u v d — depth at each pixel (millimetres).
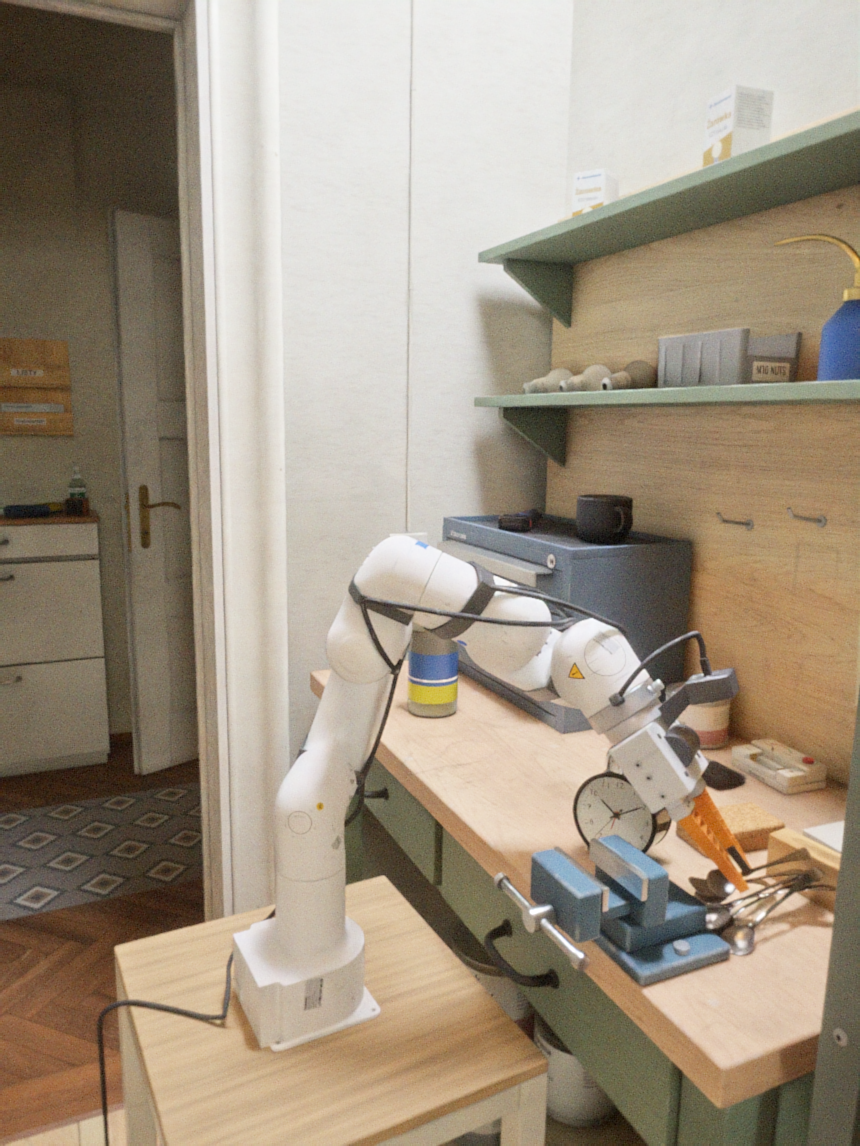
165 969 1028
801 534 1194
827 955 782
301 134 1500
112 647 3499
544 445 1701
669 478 1441
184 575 3251
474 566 886
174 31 1511
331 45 1495
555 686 890
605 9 1580
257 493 1560
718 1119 695
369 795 1340
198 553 1671
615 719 823
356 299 1592
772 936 811
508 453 1783
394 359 1643
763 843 975
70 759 3293
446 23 1573
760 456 1254
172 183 3294
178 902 2391
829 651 1162
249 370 1517
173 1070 868
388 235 1596
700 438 1367
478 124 1632
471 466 1752
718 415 1327
